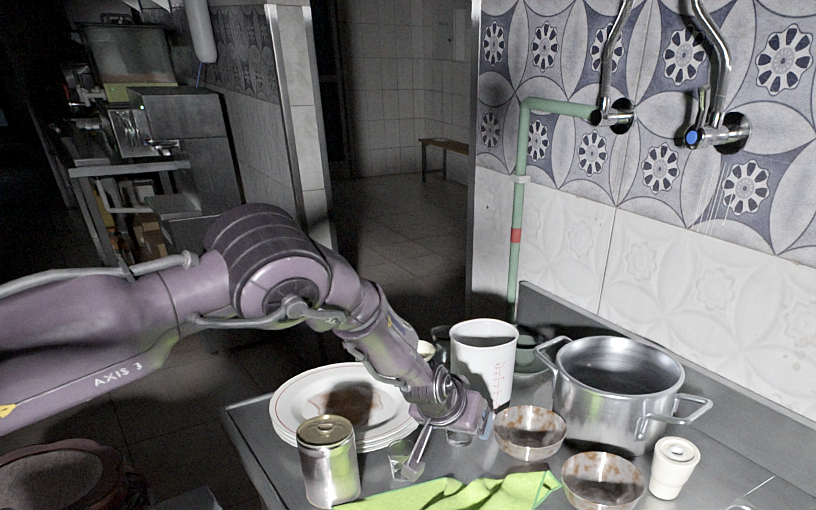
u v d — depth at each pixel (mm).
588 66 918
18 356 311
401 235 4771
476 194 1272
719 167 794
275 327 401
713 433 916
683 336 937
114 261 2809
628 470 789
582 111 919
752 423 851
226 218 369
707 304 880
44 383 327
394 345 528
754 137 743
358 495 776
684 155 831
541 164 1076
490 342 945
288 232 373
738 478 839
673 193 866
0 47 7041
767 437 838
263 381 2734
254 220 368
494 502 743
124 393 2605
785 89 695
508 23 1029
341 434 720
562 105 950
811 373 782
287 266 363
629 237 962
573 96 962
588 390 809
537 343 1077
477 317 1433
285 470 820
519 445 886
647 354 937
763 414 831
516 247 1178
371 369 547
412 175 6789
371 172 6610
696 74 778
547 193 1088
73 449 1502
